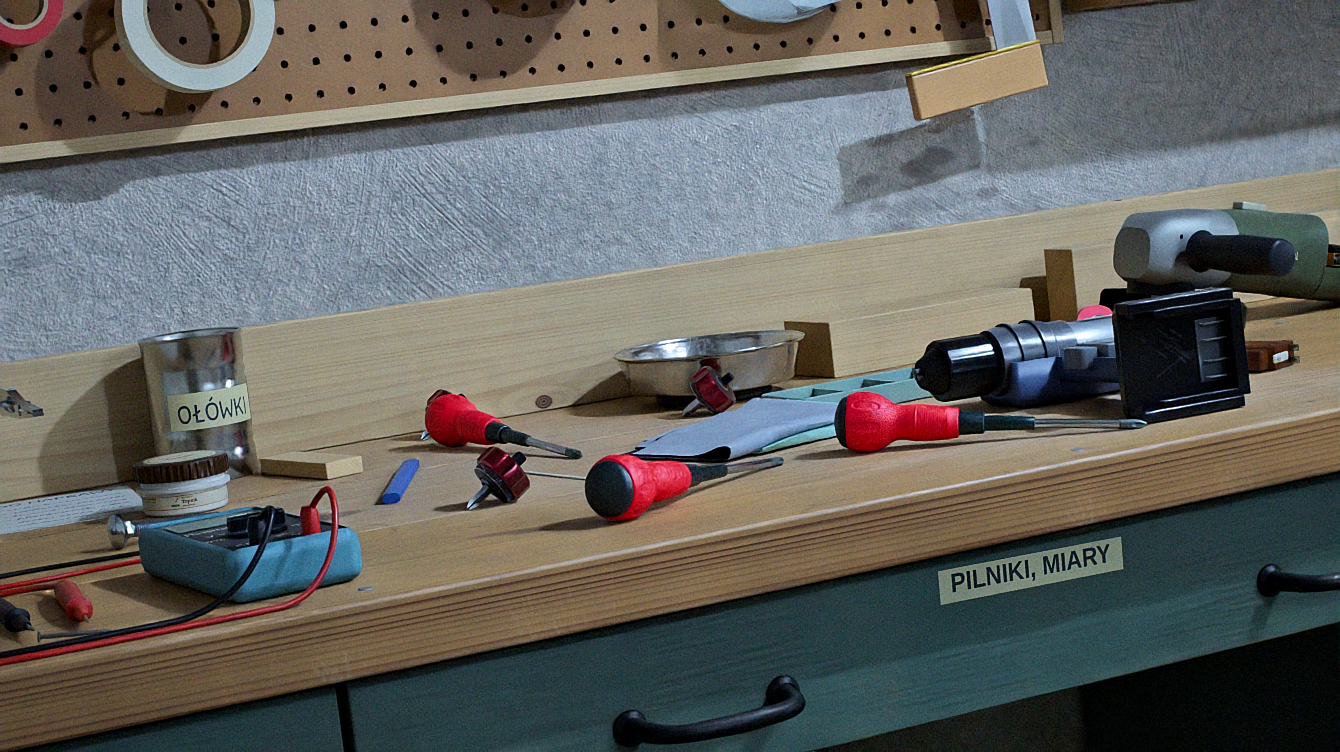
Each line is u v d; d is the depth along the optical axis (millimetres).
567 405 2018
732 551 1383
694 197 2083
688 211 2082
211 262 1912
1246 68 2319
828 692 1448
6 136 1816
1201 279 2010
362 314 1940
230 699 1265
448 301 1970
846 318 2017
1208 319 1607
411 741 1340
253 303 1927
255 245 1926
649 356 2019
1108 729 2232
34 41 1776
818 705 1446
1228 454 1525
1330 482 1598
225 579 1316
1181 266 1994
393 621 1300
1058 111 2233
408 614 1304
